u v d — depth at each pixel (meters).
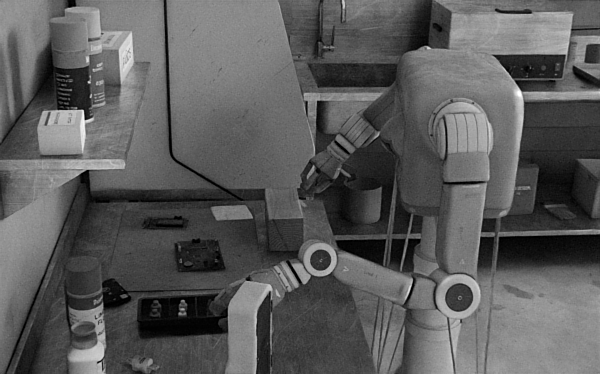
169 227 2.176
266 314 1.481
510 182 1.758
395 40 4.028
